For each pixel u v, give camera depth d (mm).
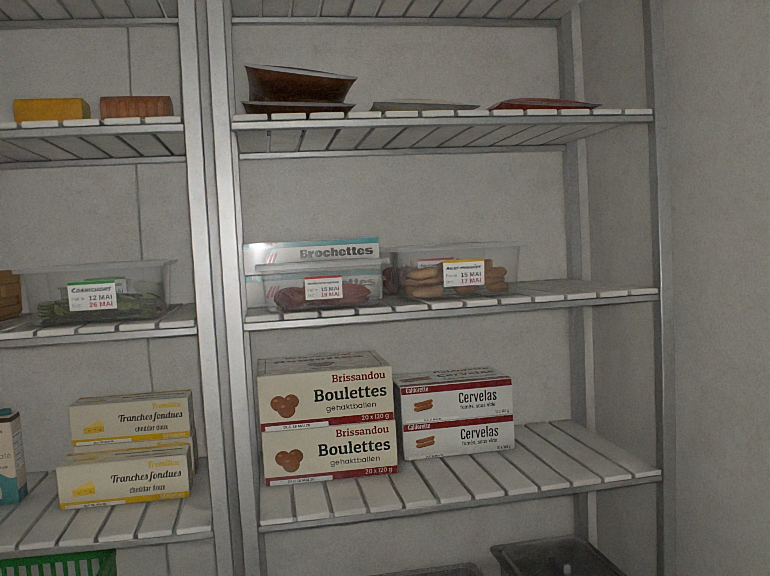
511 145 1798
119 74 1648
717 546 1404
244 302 1692
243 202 1719
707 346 1407
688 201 1441
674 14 1437
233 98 1660
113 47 1641
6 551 1218
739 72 1253
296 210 1744
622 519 1805
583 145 1876
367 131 1456
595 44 1789
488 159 1829
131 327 1237
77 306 1273
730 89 1282
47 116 1398
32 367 1648
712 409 1402
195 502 1407
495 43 1815
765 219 1215
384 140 1598
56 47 1617
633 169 1650
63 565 1639
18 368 1642
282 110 1353
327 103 1343
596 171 1836
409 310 1330
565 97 1815
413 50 1776
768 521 1247
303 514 1319
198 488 1491
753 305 1261
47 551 1234
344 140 1566
